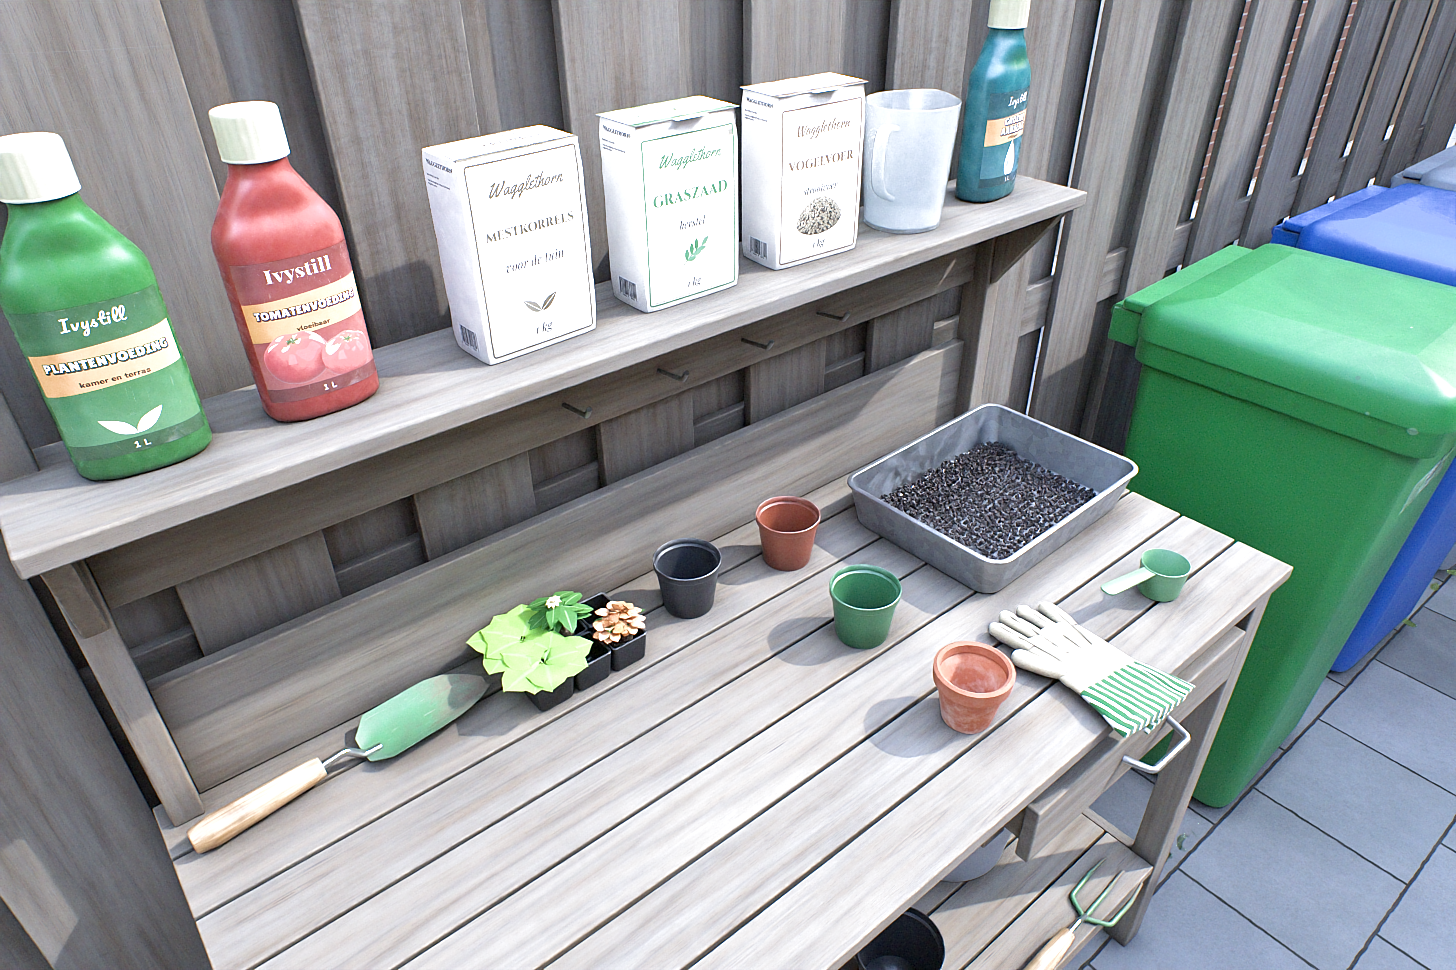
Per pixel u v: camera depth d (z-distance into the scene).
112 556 0.827
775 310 1.014
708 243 0.985
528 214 0.841
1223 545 1.314
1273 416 1.514
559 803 0.972
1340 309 1.536
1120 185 1.681
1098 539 1.329
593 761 1.017
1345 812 1.956
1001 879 1.573
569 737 1.044
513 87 0.942
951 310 1.573
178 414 0.730
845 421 1.412
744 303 0.996
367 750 1.019
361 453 0.779
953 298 1.562
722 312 0.977
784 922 0.861
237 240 0.710
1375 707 2.192
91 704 0.904
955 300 1.568
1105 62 1.497
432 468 0.994
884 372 1.431
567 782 0.993
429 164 0.813
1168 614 1.198
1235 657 1.298
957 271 1.430
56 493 0.714
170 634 0.953
